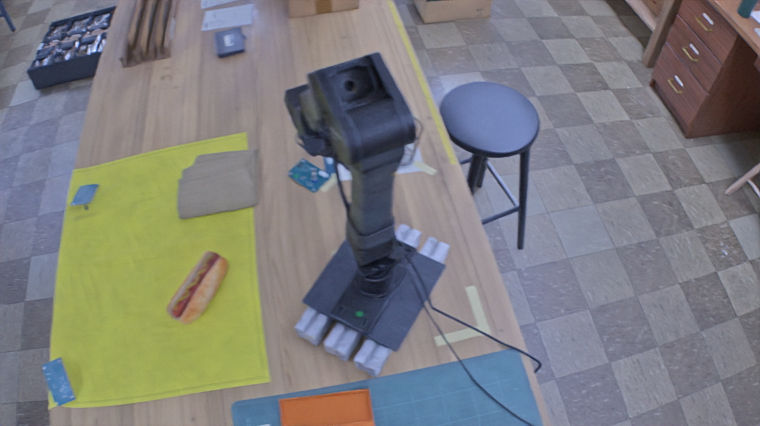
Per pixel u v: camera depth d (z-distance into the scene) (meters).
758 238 2.124
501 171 2.302
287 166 1.134
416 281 0.932
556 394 1.748
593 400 1.732
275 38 1.392
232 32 1.388
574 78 2.680
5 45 2.946
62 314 0.919
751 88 2.208
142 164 1.135
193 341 0.905
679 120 2.511
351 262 0.952
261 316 0.939
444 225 1.055
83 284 0.959
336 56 1.346
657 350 1.832
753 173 2.080
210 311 0.939
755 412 1.661
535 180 2.278
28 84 2.679
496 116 1.600
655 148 2.415
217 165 1.113
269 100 1.250
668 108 2.585
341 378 0.878
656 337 1.862
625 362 1.809
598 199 2.228
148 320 0.923
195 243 1.013
